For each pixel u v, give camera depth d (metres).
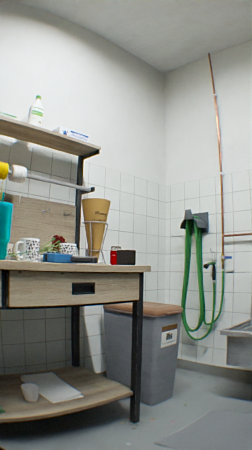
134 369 1.449
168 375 1.745
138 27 2.195
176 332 1.811
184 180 2.595
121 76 2.456
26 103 1.804
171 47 2.458
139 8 1.944
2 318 1.581
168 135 2.777
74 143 1.811
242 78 2.254
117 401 1.712
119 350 1.867
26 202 1.720
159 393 1.680
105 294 1.339
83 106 2.139
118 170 2.336
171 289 2.555
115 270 1.367
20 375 1.512
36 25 1.852
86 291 1.285
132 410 1.415
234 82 2.310
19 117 1.765
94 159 2.177
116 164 2.327
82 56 2.161
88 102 2.176
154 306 1.804
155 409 1.588
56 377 1.492
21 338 1.646
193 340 2.327
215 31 2.153
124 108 2.445
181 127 2.677
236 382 1.945
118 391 1.425
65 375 1.620
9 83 1.713
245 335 1.549
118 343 1.878
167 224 2.672
